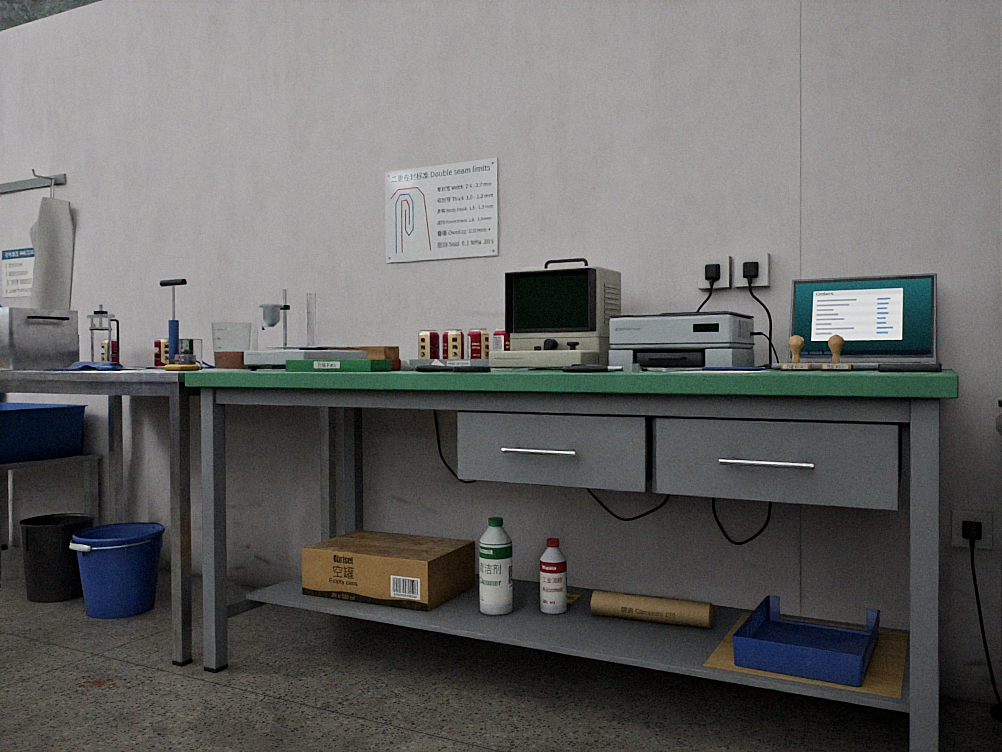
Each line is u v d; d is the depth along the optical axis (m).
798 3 2.168
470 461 1.863
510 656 2.332
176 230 3.233
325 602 2.240
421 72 2.705
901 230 2.066
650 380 1.623
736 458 1.591
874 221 2.093
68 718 1.943
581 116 2.451
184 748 1.789
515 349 2.273
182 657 2.266
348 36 2.837
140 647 2.421
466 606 2.197
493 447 1.836
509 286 2.253
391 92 2.760
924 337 1.956
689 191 2.308
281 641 2.467
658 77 2.343
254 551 3.073
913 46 2.047
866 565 2.115
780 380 1.511
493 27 2.581
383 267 2.786
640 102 2.368
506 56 2.562
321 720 1.925
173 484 2.267
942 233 2.024
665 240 2.341
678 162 2.321
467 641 2.458
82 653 2.374
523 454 1.802
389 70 2.762
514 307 2.268
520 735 1.843
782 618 2.079
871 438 1.483
